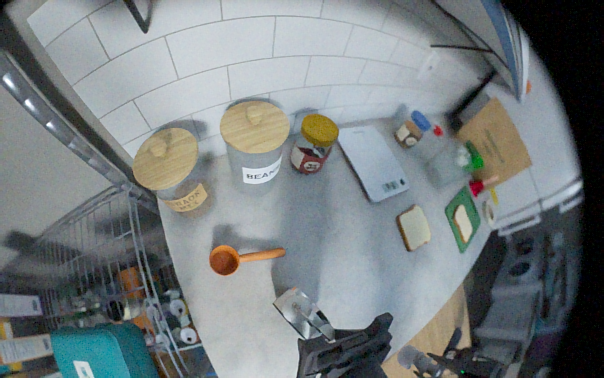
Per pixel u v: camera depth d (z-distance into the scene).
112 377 0.164
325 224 0.386
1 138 0.082
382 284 0.350
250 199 0.400
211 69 0.214
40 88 0.091
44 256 0.417
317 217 0.390
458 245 0.366
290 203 0.398
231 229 0.383
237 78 0.246
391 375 0.316
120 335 0.200
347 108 0.402
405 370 0.315
